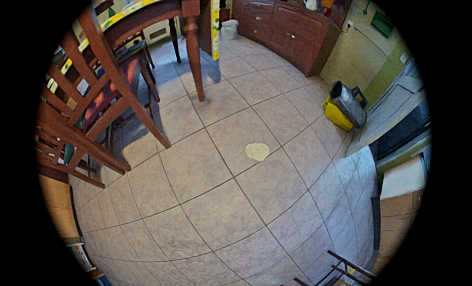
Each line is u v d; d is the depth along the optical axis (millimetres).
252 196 580
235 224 512
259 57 1134
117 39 133
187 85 874
